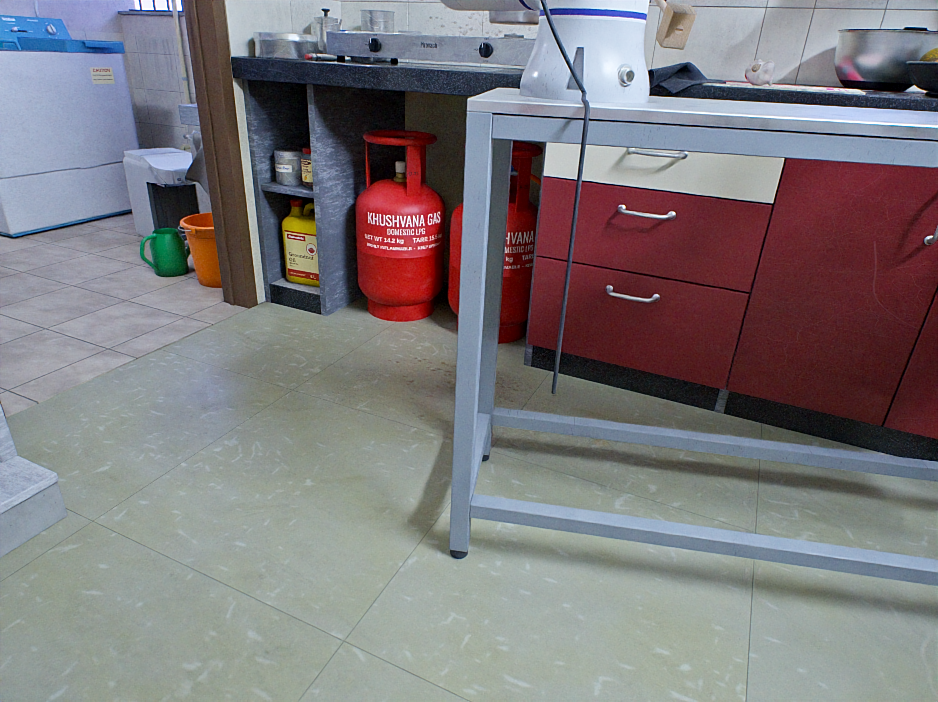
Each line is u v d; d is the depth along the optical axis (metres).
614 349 1.761
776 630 1.064
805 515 1.342
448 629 1.036
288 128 2.191
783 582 1.164
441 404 1.697
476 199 0.879
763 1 1.771
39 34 3.117
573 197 1.646
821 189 1.395
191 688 0.922
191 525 1.232
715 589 1.141
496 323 1.306
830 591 1.149
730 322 1.593
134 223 3.204
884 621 1.092
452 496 1.116
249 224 2.156
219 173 2.056
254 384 1.752
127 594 1.072
